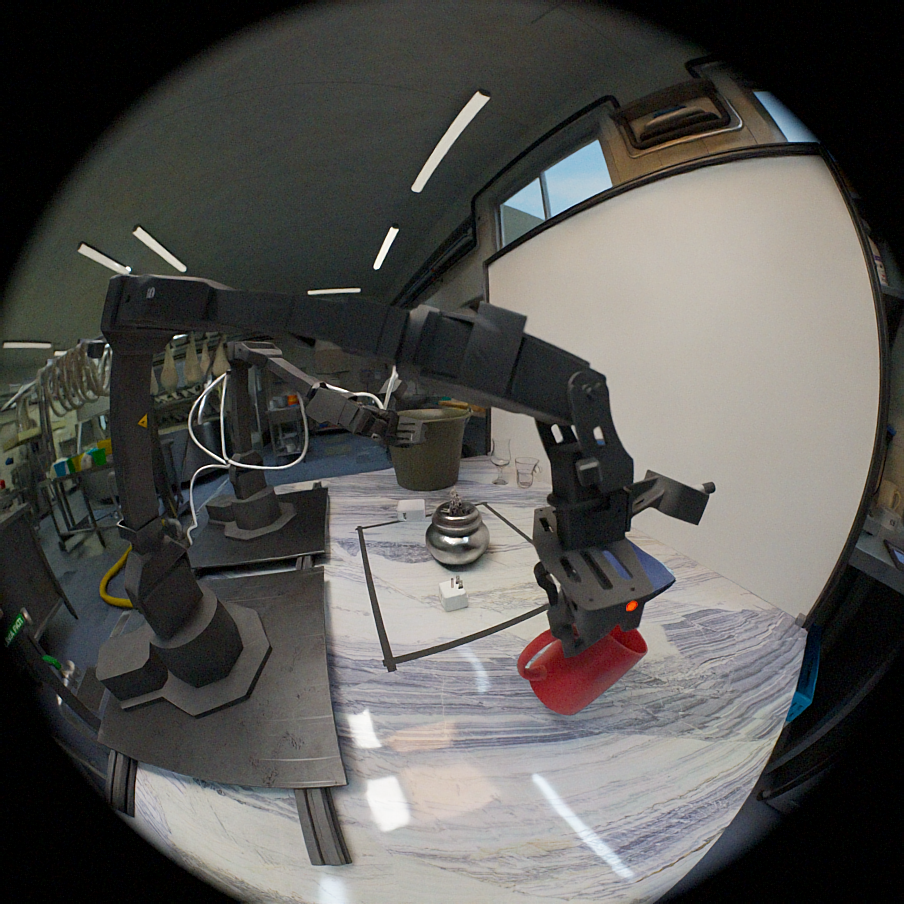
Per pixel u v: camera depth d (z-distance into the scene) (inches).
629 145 23.04
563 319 28.03
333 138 39.89
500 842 3.01
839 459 5.05
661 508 6.14
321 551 19.54
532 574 18.94
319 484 34.15
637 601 4.29
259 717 6.40
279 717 6.76
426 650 12.90
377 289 214.45
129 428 4.83
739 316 10.63
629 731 6.66
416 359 5.23
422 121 39.20
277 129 26.87
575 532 6.59
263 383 206.84
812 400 6.75
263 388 206.72
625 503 6.32
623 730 6.82
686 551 17.88
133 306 2.61
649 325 18.44
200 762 2.90
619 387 23.24
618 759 5.51
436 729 8.37
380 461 150.70
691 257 12.31
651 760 4.81
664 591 14.81
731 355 12.27
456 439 33.89
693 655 9.22
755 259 7.41
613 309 21.49
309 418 240.28
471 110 32.97
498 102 30.35
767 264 6.69
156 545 6.59
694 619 11.60
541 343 5.36
